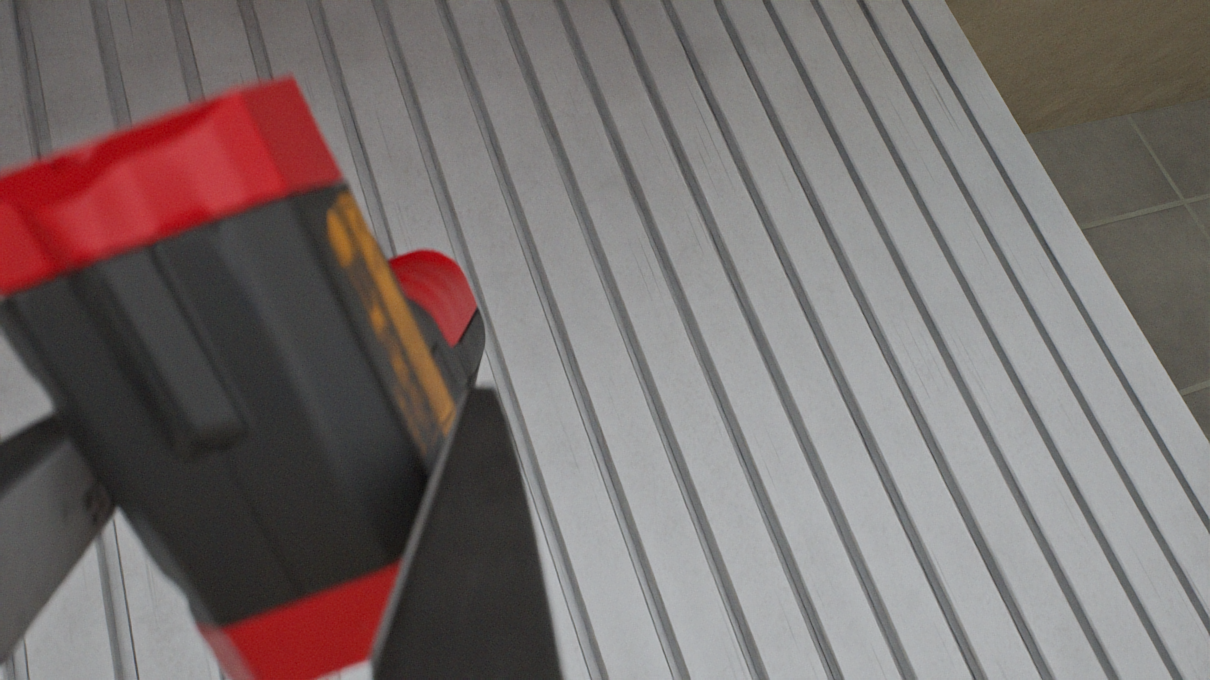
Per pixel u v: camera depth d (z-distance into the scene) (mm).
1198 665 605
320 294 118
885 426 624
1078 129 2060
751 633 542
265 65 641
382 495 126
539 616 92
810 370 629
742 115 712
